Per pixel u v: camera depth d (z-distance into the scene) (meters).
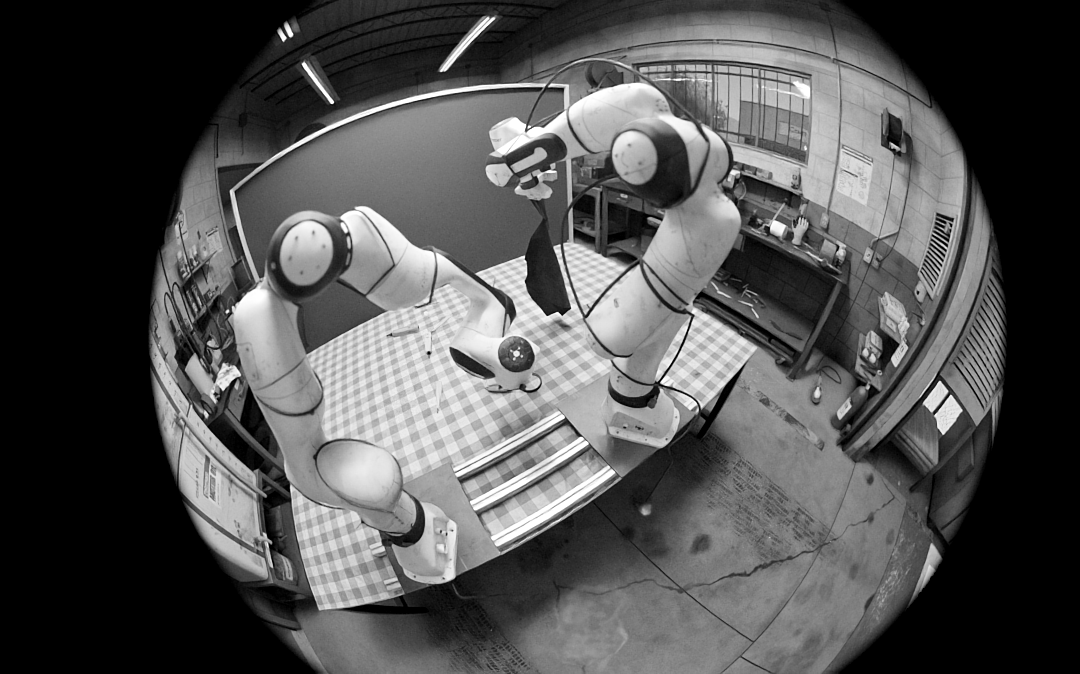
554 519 0.585
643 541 1.067
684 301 0.428
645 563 0.976
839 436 1.296
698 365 0.959
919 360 0.625
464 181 1.189
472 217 1.328
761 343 2.076
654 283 0.422
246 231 0.504
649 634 0.671
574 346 1.051
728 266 2.552
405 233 1.144
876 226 1.098
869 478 0.962
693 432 1.523
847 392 1.566
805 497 1.058
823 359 1.878
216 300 0.798
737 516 1.088
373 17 0.811
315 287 0.203
